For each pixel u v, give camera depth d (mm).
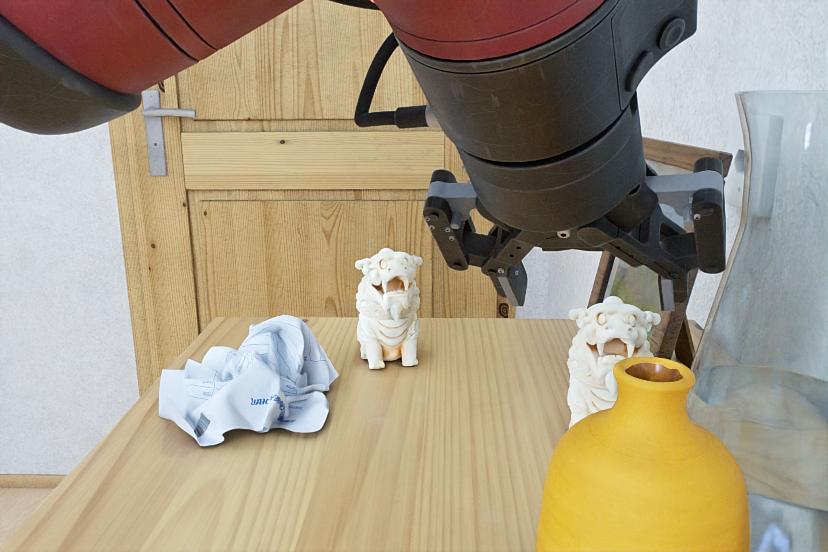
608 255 653
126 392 1973
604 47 228
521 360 640
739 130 637
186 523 409
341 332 715
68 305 1914
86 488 445
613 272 651
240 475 458
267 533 399
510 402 558
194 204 1809
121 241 1862
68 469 2044
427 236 1798
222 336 706
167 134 1755
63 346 1945
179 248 1829
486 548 385
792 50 566
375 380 601
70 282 1897
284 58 1700
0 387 1985
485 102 237
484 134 253
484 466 466
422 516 414
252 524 408
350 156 1751
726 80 697
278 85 1717
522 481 449
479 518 411
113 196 1831
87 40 166
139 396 1975
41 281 1899
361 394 574
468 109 244
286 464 471
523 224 302
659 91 911
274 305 1862
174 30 172
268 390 508
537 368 623
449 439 502
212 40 184
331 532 400
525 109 237
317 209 1791
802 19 551
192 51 184
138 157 1772
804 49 547
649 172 319
